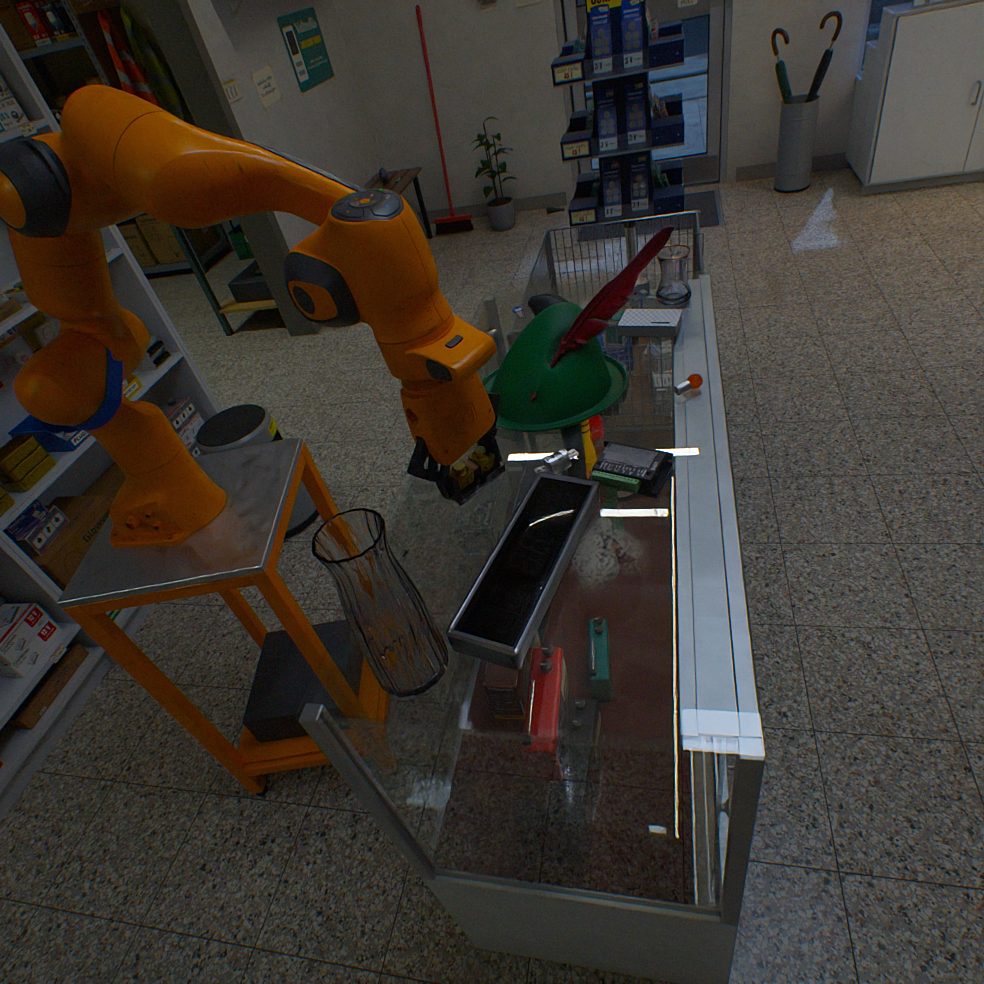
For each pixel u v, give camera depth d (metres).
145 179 0.687
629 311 1.149
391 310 0.638
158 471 1.126
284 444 1.368
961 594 1.689
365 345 3.463
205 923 1.434
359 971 1.310
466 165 4.462
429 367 0.664
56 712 1.851
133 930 1.452
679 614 0.695
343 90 4.065
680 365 1.054
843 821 1.348
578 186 2.383
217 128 3.009
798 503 2.034
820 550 1.881
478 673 1.247
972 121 3.320
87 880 1.558
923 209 3.407
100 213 0.792
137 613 2.173
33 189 0.719
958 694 1.499
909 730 1.459
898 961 1.165
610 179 2.161
